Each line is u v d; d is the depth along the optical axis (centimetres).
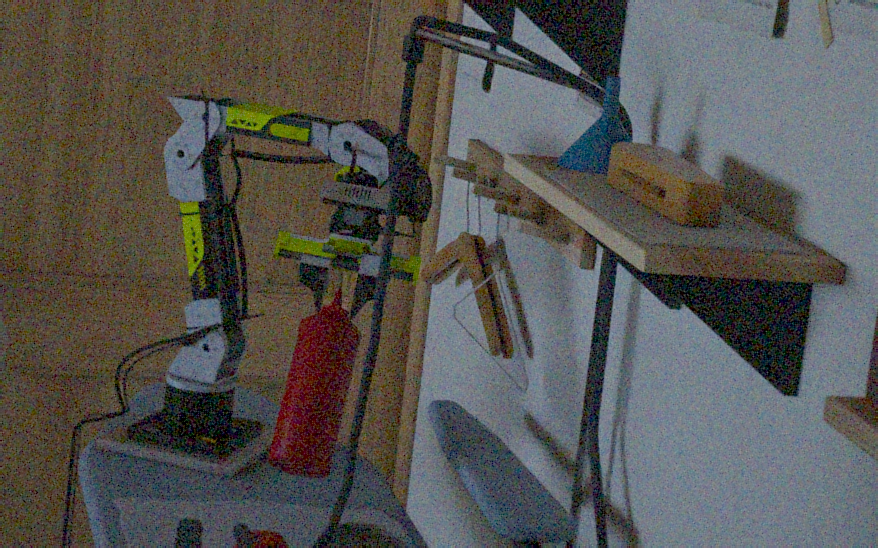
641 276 248.4
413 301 368.6
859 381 204.4
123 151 352.9
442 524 343.4
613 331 272.3
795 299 215.8
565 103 298.5
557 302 295.2
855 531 202.8
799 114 222.4
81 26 347.9
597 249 280.7
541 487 266.9
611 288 263.0
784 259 207.6
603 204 224.8
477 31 255.6
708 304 213.7
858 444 153.1
